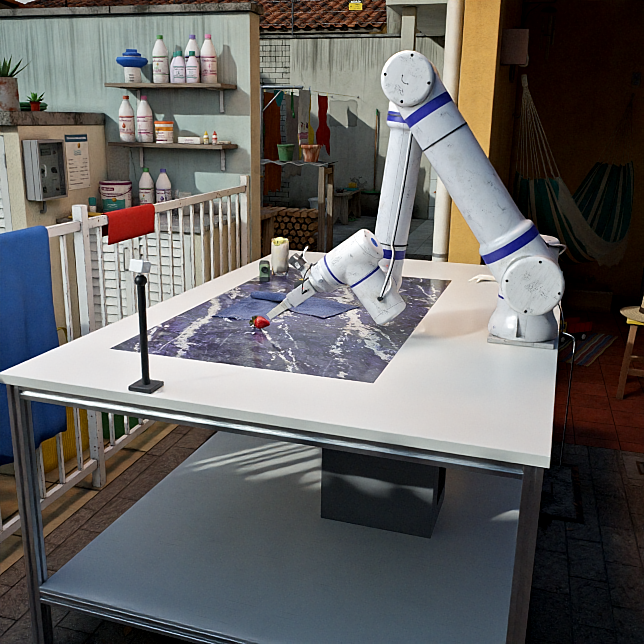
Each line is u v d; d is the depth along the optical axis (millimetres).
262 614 1848
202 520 2273
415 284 2820
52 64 4318
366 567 2049
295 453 2738
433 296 2633
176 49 4081
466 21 3119
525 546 1474
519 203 4169
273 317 2310
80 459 2792
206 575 2001
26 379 1760
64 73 4311
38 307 2422
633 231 5834
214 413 1611
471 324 2282
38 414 2499
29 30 4304
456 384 1761
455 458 1467
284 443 2820
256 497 2416
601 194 5282
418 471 2150
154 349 1982
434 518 2238
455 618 1846
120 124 4133
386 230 2084
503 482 2545
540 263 1836
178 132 4204
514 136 5903
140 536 2181
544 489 2974
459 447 1446
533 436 1478
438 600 1914
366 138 10956
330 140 11117
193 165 4230
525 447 1427
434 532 2229
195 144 3981
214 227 3897
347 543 2163
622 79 5581
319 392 1695
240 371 1825
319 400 1647
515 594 1498
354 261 1979
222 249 3907
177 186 4292
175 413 1657
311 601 1901
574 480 3053
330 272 2010
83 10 4146
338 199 10229
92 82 4275
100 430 2886
